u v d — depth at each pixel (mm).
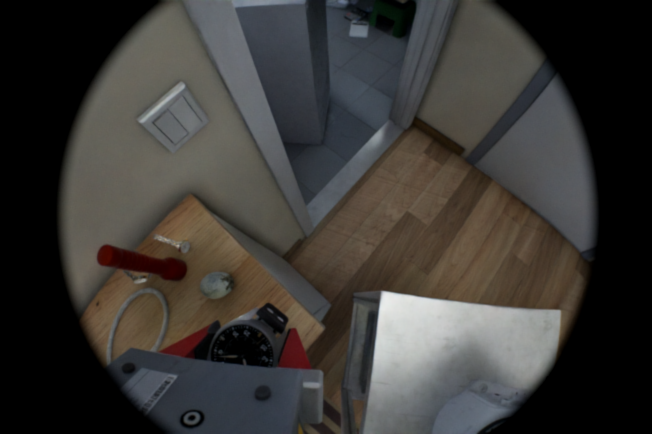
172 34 253
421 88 1218
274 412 72
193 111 341
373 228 1346
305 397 103
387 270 1268
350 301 1227
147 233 430
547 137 969
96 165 277
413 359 400
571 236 1224
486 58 924
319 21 1005
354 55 1802
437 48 986
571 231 1202
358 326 1051
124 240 392
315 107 1211
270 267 541
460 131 1335
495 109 1076
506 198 1366
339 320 1200
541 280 1200
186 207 429
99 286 397
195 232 413
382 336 415
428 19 890
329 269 1284
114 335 358
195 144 396
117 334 358
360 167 1470
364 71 1739
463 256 1271
